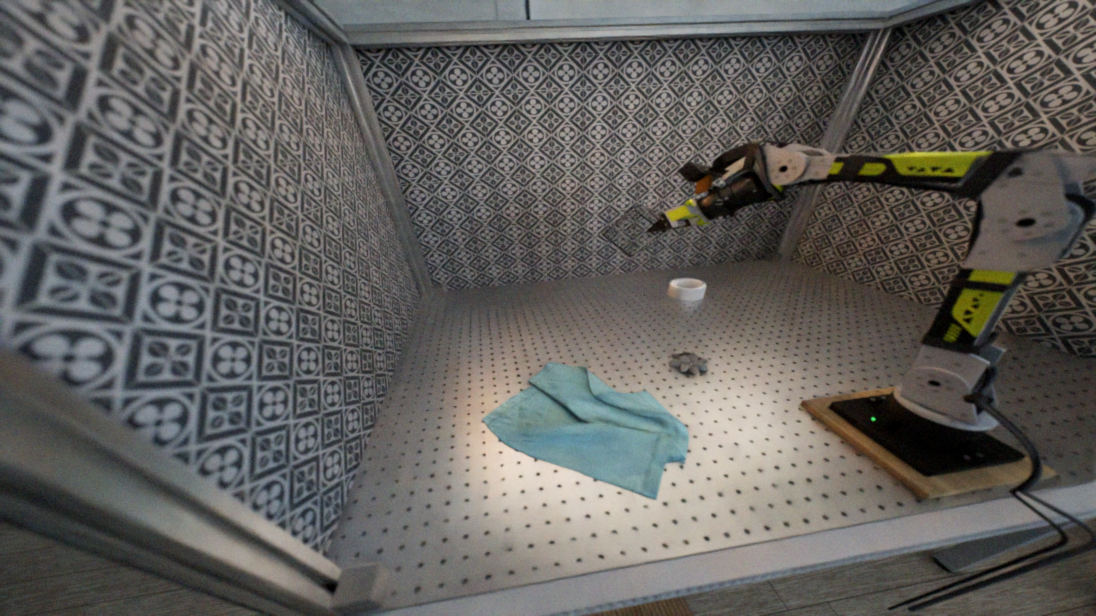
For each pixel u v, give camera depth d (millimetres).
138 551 203
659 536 395
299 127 517
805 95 930
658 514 418
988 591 848
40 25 214
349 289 588
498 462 502
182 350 268
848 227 1023
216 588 253
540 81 825
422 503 449
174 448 248
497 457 511
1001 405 549
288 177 462
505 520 422
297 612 317
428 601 350
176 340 264
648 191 1039
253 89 420
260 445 329
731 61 856
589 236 1107
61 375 193
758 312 887
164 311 259
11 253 182
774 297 965
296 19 574
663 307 946
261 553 270
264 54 458
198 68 337
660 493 443
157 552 212
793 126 978
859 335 760
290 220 448
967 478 424
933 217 825
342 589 339
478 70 795
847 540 382
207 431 276
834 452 485
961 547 845
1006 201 329
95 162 231
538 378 673
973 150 739
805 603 847
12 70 196
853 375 637
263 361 353
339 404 486
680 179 1030
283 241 425
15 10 203
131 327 234
